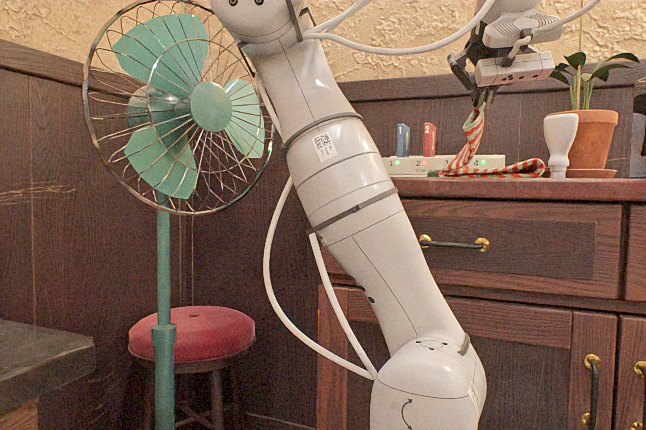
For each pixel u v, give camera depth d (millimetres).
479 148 1090
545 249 651
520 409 685
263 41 463
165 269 799
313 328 1279
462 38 1098
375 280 444
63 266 1042
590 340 639
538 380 674
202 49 711
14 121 927
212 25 1360
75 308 1076
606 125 809
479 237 684
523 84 1035
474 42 607
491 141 1077
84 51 1079
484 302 692
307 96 471
